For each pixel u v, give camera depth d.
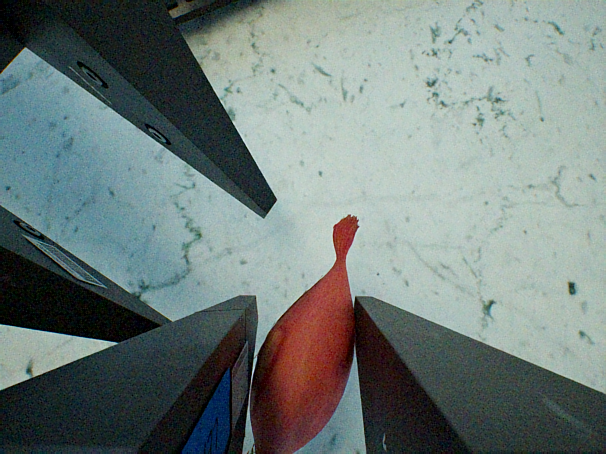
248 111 0.194
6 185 0.189
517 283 0.174
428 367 0.060
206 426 0.062
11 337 0.174
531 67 0.195
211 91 0.097
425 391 0.052
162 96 0.090
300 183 0.186
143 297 0.176
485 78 0.194
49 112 0.196
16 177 0.189
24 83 0.200
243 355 0.099
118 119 0.194
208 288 0.177
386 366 0.077
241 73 0.198
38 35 0.097
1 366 0.172
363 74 0.196
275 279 0.177
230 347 0.084
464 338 0.077
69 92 0.198
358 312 0.118
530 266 0.175
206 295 0.176
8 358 0.172
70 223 0.184
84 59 0.091
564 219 0.179
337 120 0.192
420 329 0.084
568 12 0.201
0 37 0.116
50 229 0.184
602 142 0.186
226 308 0.105
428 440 0.050
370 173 0.186
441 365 0.061
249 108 0.194
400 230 0.180
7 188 0.188
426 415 0.051
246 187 0.111
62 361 0.172
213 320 0.091
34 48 0.116
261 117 0.193
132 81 0.085
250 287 0.176
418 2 0.204
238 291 0.176
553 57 0.196
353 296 0.174
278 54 0.200
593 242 0.177
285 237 0.180
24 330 0.175
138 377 0.055
